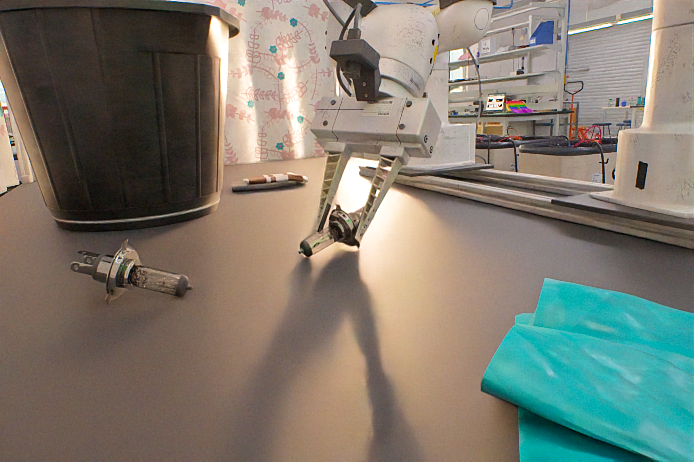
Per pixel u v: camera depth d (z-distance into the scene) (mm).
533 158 2419
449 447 203
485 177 893
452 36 815
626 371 222
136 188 613
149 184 619
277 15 1404
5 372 283
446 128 891
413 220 614
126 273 377
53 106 571
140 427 226
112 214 619
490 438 207
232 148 1425
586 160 2260
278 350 293
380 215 652
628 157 509
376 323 323
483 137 3328
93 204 612
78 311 368
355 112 514
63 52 548
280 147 1490
